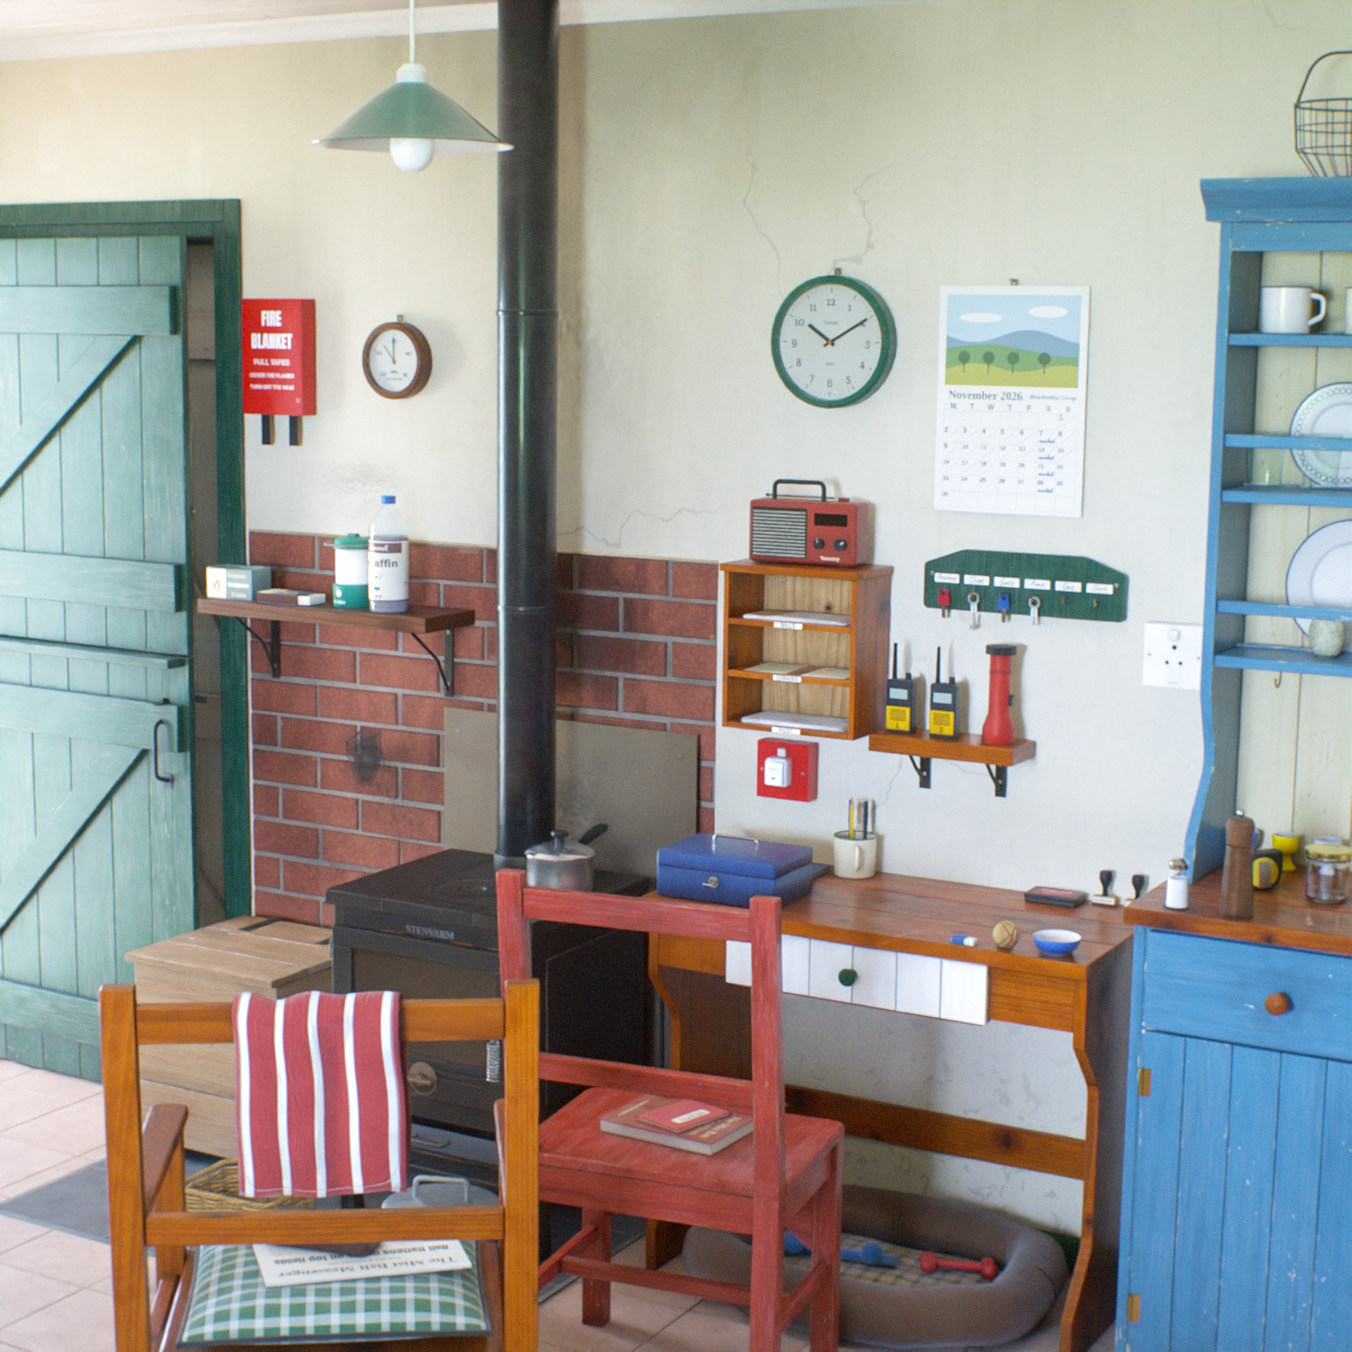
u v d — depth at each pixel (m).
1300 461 4.100
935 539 4.515
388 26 4.974
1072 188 4.289
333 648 5.287
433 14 4.894
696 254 4.695
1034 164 4.320
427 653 5.151
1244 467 4.134
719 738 4.811
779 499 4.565
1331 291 4.063
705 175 4.662
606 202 4.783
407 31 4.959
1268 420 4.147
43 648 5.440
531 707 4.758
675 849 4.432
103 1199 4.866
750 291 4.645
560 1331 4.272
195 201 5.299
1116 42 4.213
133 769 5.403
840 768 4.681
